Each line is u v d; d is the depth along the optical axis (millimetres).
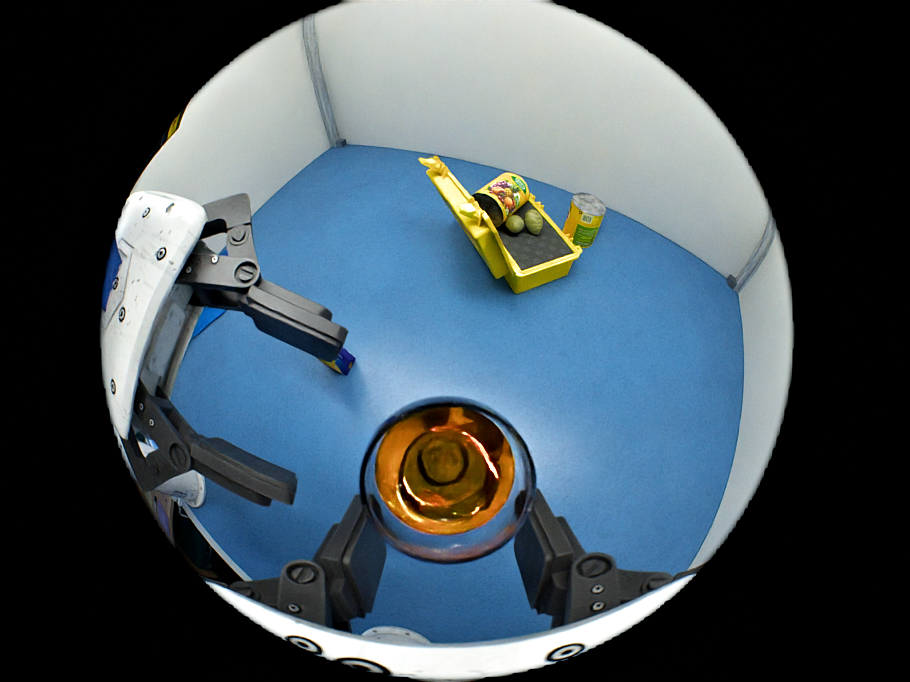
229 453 78
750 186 288
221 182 584
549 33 329
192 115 319
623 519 363
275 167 743
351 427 466
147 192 61
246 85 428
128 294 53
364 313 563
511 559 356
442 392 488
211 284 85
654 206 589
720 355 475
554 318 539
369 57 545
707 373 461
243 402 488
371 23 412
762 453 231
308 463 438
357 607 55
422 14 368
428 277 593
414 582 343
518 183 522
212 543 337
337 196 745
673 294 553
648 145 463
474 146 732
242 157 605
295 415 477
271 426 467
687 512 337
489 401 477
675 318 525
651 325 521
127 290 53
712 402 431
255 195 730
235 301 107
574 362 498
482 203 518
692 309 533
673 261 598
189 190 489
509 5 274
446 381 496
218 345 550
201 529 349
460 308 557
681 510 343
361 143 882
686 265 593
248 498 75
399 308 564
